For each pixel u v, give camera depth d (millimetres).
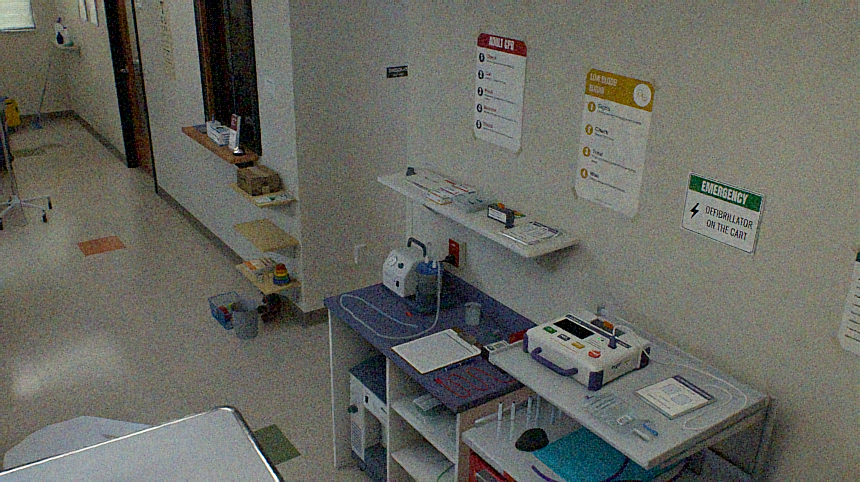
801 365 2084
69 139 8804
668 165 2303
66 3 8653
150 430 2277
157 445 2210
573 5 2476
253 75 4700
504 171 2941
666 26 2204
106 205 6857
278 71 4420
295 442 3831
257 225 4930
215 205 5869
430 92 3229
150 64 6478
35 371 4367
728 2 2031
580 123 2562
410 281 3251
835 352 1995
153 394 4185
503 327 3106
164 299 5216
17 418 3960
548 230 2707
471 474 2427
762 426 2229
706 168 2196
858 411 1978
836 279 1951
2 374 4331
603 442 2376
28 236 6168
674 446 1868
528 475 2233
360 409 3416
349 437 3639
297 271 4825
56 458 2150
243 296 5283
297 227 4670
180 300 5207
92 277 5504
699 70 2147
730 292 2220
